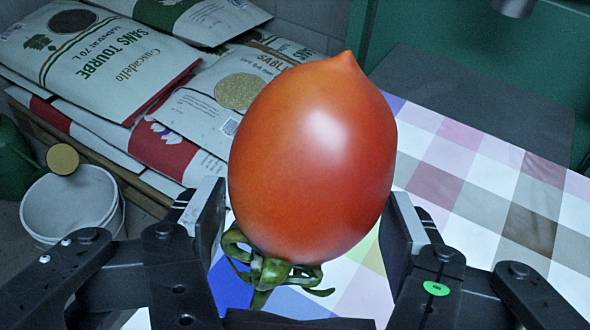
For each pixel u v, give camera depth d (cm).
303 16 159.5
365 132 11.7
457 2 86.3
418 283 8.7
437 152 58.6
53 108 143.3
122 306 10.5
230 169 13.1
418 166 56.4
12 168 132.7
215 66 128.1
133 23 138.3
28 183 135.2
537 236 49.3
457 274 9.9
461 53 92.8
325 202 11.7
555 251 47.9
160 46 130.4
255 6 162.4
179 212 12.8
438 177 55.2
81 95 118.7
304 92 11.9
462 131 62.3
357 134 11.6
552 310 8.7
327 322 8.4
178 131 112.9
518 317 9.1
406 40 98.2
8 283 8.2
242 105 117.2
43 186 119.8
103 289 10.1
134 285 10.4
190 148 117.0
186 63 131.3
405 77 88.6
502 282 9.8
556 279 45.2
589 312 42.4
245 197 12.4
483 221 50.5
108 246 10.1
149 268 8.5
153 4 147.9
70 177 125.0
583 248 48.4
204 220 11.9
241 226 13.4
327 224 12.0
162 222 11.2
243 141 12.6
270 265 13.4
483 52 89.8
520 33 83.0
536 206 52.7
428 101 83.2
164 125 121.6
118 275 10.1
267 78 126.8
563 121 82.3
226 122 112.8
